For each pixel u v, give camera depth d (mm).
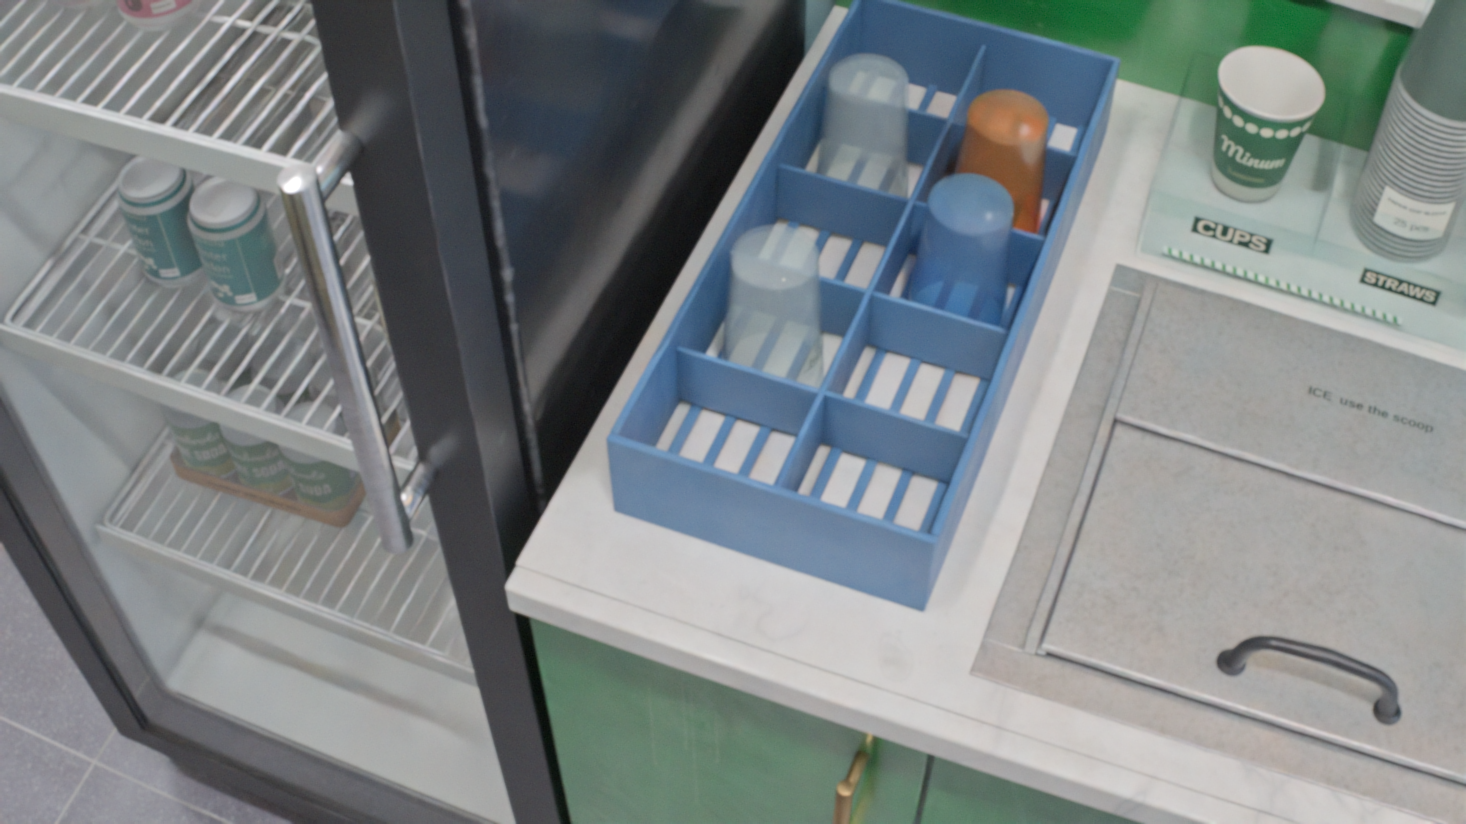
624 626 1141
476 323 1047
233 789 2034
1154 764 1067
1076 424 1228
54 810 2016
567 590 1159
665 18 1194
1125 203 1366
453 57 904
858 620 1139
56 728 2086
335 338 966
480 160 994
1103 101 1316
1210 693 1080
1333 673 1085
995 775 1140
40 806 2019
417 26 854
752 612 1145
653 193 1288
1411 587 1122
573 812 1488
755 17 1393
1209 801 1049
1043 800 1142
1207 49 1392
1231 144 1317
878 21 1414
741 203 1255
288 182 876
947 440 1158
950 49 1407
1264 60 1323
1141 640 1106
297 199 877
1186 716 1083
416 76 871
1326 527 1154
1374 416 1200
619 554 1176
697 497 1139
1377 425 1195
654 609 1149
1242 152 1314
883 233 1318
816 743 1204
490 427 1121
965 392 1252
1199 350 1240
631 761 1353
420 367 1068
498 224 1037
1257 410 1206
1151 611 1119
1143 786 1058
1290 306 1296
